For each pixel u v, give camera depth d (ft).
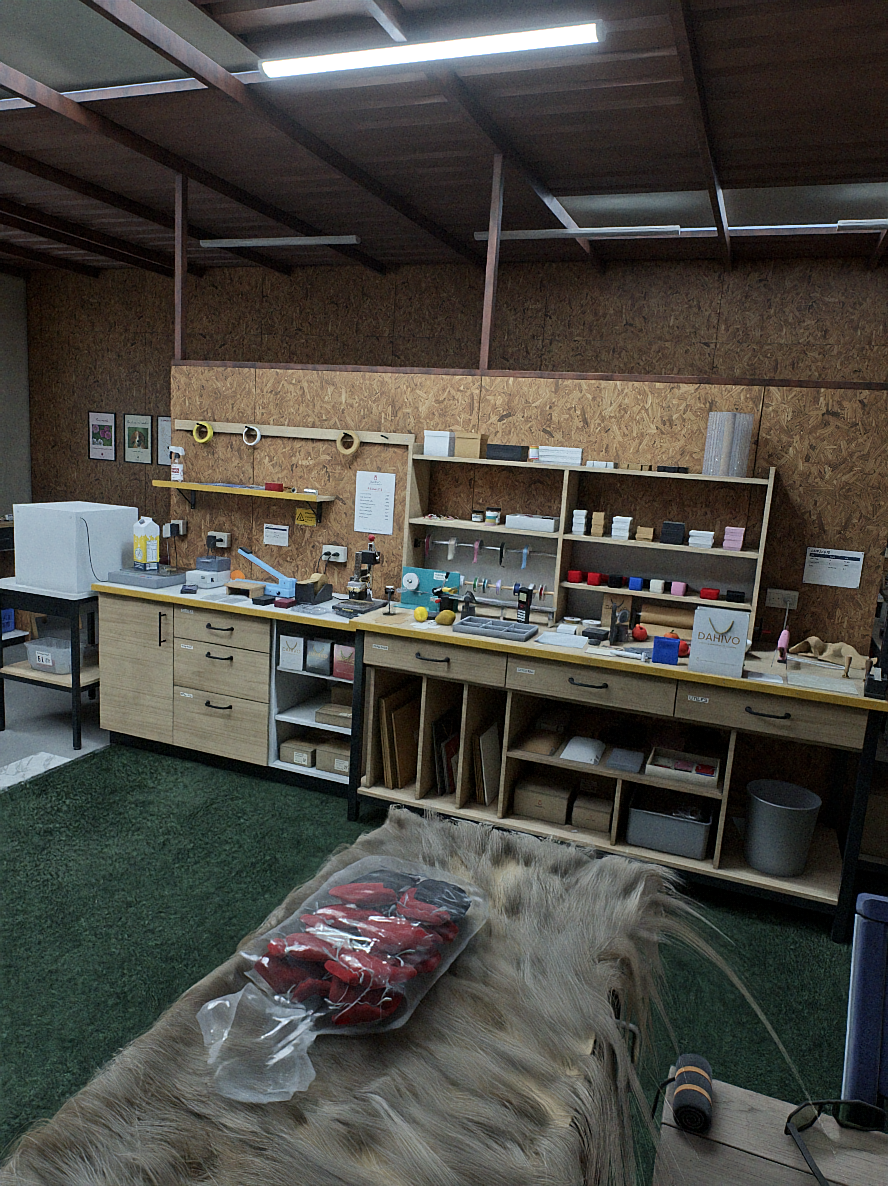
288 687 12.795
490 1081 2.392
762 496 11.112
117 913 9.086
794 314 17.736
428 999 2.775
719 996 8.355
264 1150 2.176
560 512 12.154
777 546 11.136
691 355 18.614
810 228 15.670
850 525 10.774
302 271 21.817
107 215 17.830
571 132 11.496
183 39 9.489
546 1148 2.201
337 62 9.011
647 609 11.364
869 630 10.876
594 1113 2.322
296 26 9.026
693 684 9.571
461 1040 2.626
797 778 11.486
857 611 10.895
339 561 13.477
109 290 24.170
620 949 3.060
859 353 17.398
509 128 11.501
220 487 13.529
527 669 10.289
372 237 18.267
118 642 13.304
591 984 2.879
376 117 11.424
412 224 15.898
